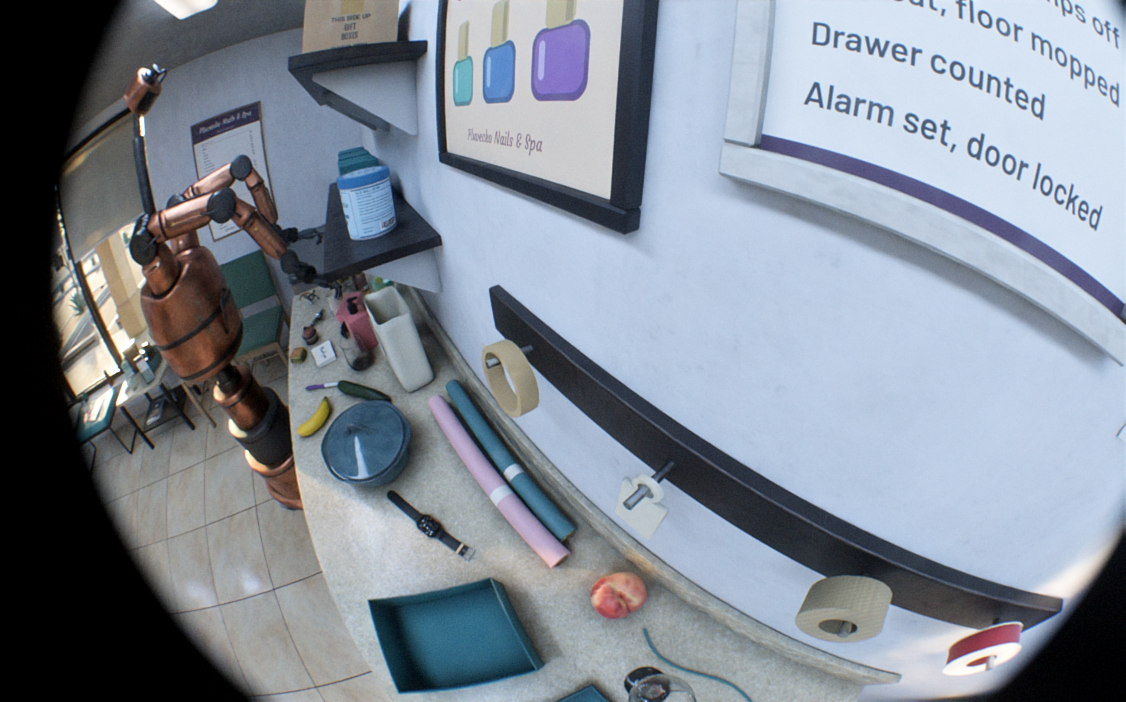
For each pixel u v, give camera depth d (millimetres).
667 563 377
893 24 72
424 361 752
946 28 56
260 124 1121
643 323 236
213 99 729
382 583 294
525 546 449
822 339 144
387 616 228
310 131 1467
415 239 534
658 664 253
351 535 354
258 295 1336
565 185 240
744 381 187
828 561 146
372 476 437
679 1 135
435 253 638
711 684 205
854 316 129
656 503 217
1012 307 68
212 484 515
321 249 1719
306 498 372
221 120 848
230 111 882
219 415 915
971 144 67
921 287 102
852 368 135
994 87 51
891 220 95
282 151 1345
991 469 72
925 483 106
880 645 113
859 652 135
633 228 202
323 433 538
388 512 434
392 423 556
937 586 73
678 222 187
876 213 98
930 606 72
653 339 234
